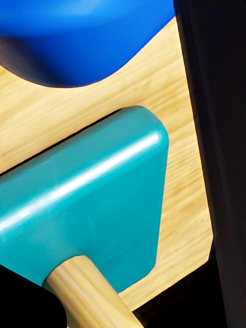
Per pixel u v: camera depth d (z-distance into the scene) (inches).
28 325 3.79
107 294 11.21
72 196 10.45
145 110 11.18
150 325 109.95
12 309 3.76
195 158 14.08
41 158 10.63
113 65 4.75
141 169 11.03
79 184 10.46
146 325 109.07
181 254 16.72
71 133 11.13
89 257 11.87
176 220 15.37
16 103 9.92
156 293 17.36
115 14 4.35
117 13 4.36
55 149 10.73
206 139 2.19
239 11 2.28
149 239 12.78
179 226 15.66
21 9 4.27
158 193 11.89
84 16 4.29
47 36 4.34
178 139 13.21
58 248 11.08
